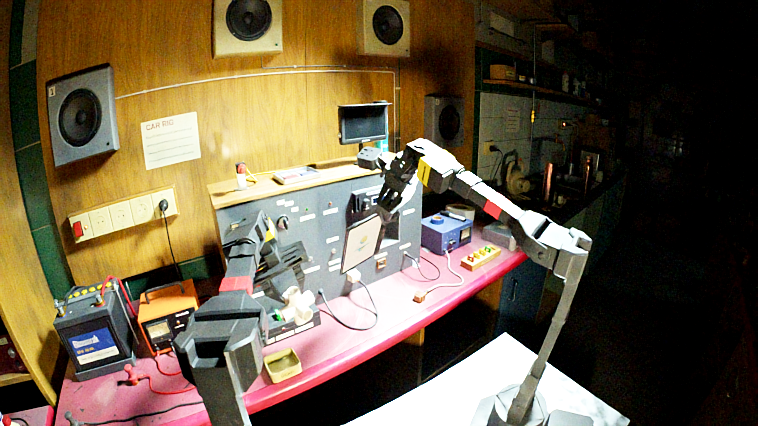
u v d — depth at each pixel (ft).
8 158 1.376
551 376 2.330
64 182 2.043
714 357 3.375
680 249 9.415
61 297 2.196
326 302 3.048
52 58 1.587
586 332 6.253
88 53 1.893
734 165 7.364
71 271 2.240
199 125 2.995
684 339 4.700
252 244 1.578
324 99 3.892
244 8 2.768
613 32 8.029
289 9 3.234
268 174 3.084
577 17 6.490
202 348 0.870
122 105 2.344
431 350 4.261
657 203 11.208
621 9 10.216
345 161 3.538
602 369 5.122
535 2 4.892
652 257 9.110
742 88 5.866
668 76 9.337
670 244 9.920
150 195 2.721
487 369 2.517
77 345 1.621
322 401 5.064
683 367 4.396
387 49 3.998
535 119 7.541
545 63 7.283
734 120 6.931
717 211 7.701
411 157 1.922
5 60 1.083
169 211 2.901
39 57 1.457
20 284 1.435
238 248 1.536
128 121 2.439
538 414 1.737
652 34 9.351
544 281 5.299
